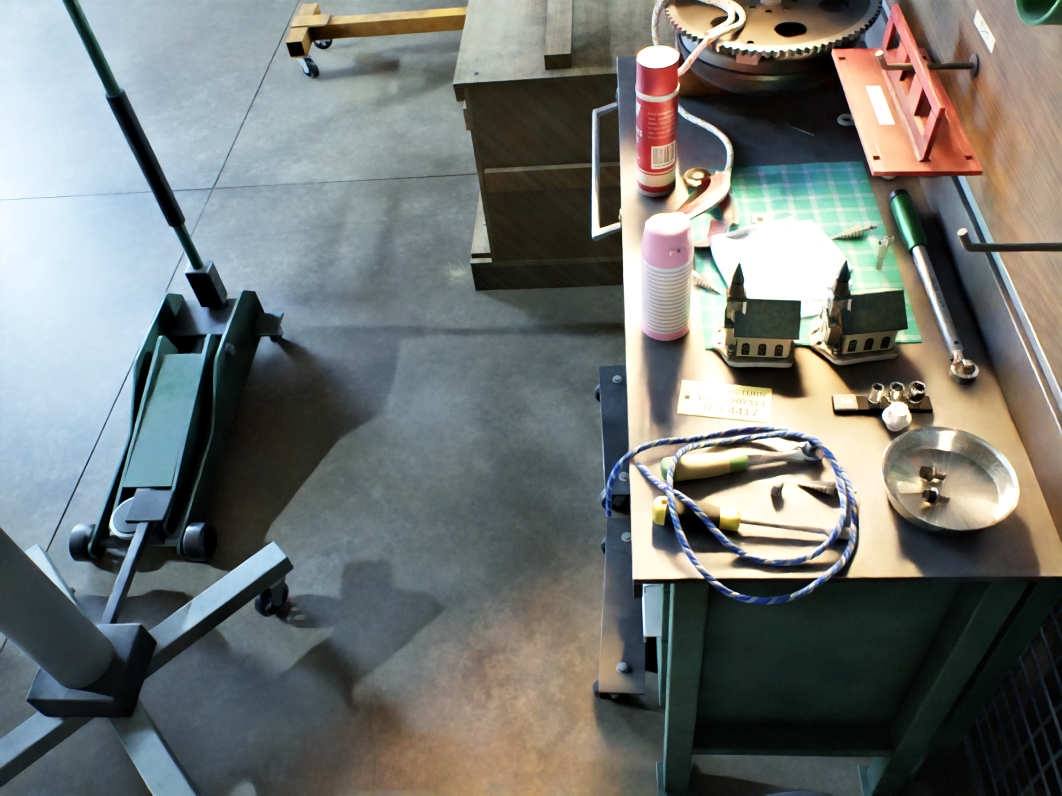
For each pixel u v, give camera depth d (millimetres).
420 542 2132
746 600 1044
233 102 3568
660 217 1203
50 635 1581
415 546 2127
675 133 1454
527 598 2008
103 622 1818
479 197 2788
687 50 1549
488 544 2110
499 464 2261
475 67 2226
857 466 1131
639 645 1799
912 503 1075
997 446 1130
